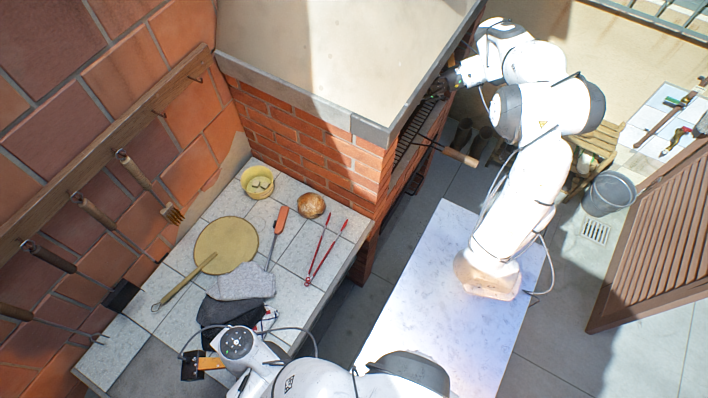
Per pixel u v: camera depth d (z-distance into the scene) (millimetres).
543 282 2236
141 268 1270
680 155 2081
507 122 770
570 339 2088
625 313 1803
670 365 2026
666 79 1831
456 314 1230
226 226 1389
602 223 2413
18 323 940
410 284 1275
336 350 2058
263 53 1018
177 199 1266
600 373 2009
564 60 781
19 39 661
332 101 992
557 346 2072
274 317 1227
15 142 736
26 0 642
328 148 1189
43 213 829
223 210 1426
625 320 1795
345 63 927
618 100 2039
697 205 1736
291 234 1384
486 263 1124
